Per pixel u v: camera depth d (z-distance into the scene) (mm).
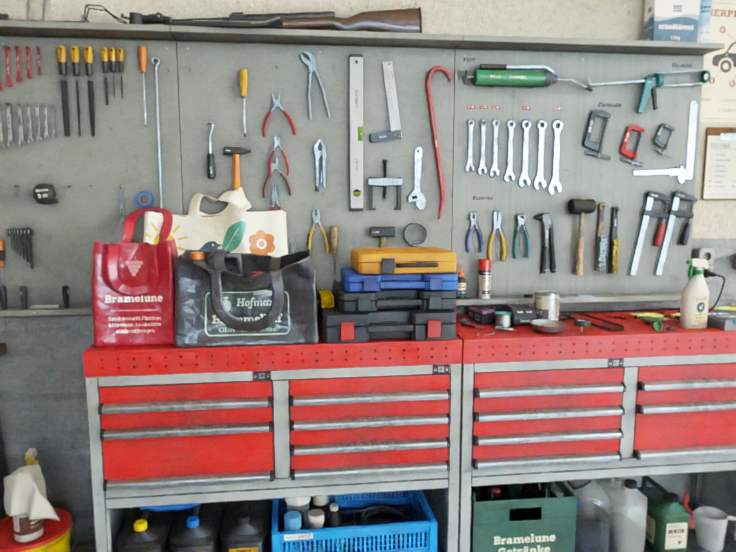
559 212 2559
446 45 2374
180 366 2028
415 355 2124
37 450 2451
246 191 2389
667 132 2572
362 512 2444
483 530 2276
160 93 2303
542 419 2216
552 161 2527
